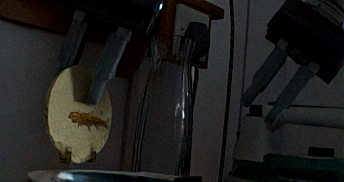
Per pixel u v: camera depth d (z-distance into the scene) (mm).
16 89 666
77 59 441
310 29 447
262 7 1267
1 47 642
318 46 442
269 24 456
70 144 411
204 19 749
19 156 672
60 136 399
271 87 1318
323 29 444
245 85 1197
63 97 406
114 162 834
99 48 799
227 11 1122
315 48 442
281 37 460
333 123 581
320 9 446
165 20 689
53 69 721
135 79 854
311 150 594
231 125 1148
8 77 654
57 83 400
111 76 429
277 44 458
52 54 719
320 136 1287
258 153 641
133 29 412
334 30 442
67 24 718
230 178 683
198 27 704
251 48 1219
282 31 452
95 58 792
